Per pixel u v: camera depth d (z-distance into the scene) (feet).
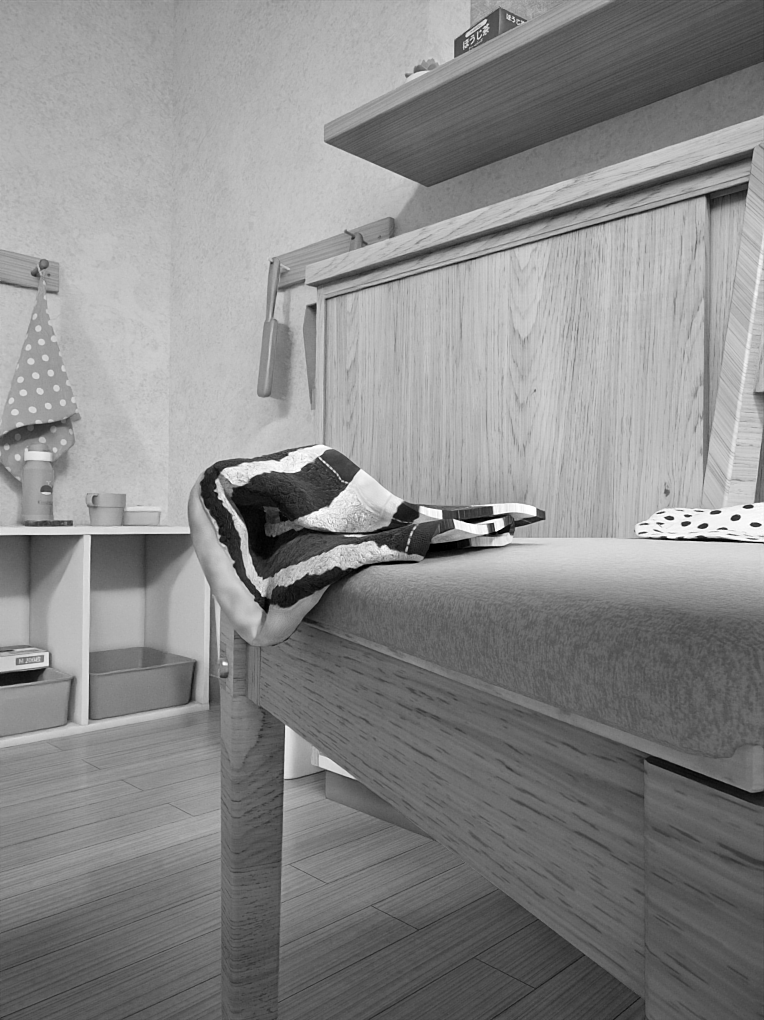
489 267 3.416
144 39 6.801
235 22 6.327
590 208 3.058
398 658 0.951
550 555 1.059
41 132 6.205
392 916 3.005
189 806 4.107
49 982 2.560
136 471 6.770
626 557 0.979
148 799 4.200
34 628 6.011
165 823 3.879
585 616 0.637
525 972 2.646
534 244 3.255
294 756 4.524
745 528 1.497
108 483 6.598
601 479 3.031
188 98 6.807
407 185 4.989
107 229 6.581
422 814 0.959
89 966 2.653
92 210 6.492
